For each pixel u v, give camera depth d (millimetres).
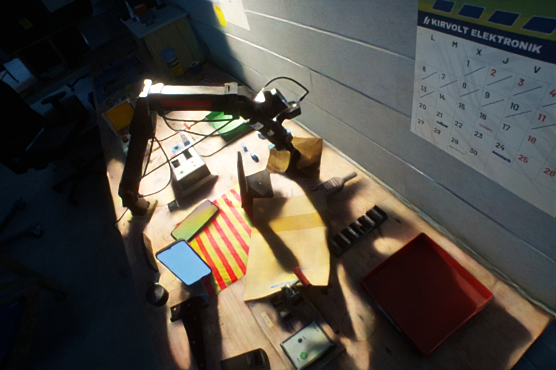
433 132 558
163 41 1536
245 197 866
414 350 539
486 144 463
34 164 2073
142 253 870
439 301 584
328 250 714
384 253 694
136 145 774
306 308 641
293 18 748
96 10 2050
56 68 2554
